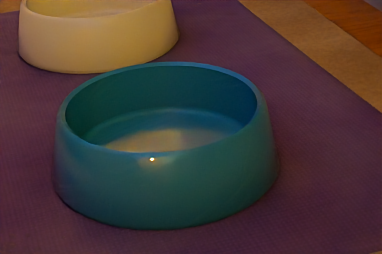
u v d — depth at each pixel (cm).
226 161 43.7
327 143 50.8
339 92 57.3
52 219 45.4
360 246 41.1
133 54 63.8
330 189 46.0
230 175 43.9
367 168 47.8
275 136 52.1
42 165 50.9
